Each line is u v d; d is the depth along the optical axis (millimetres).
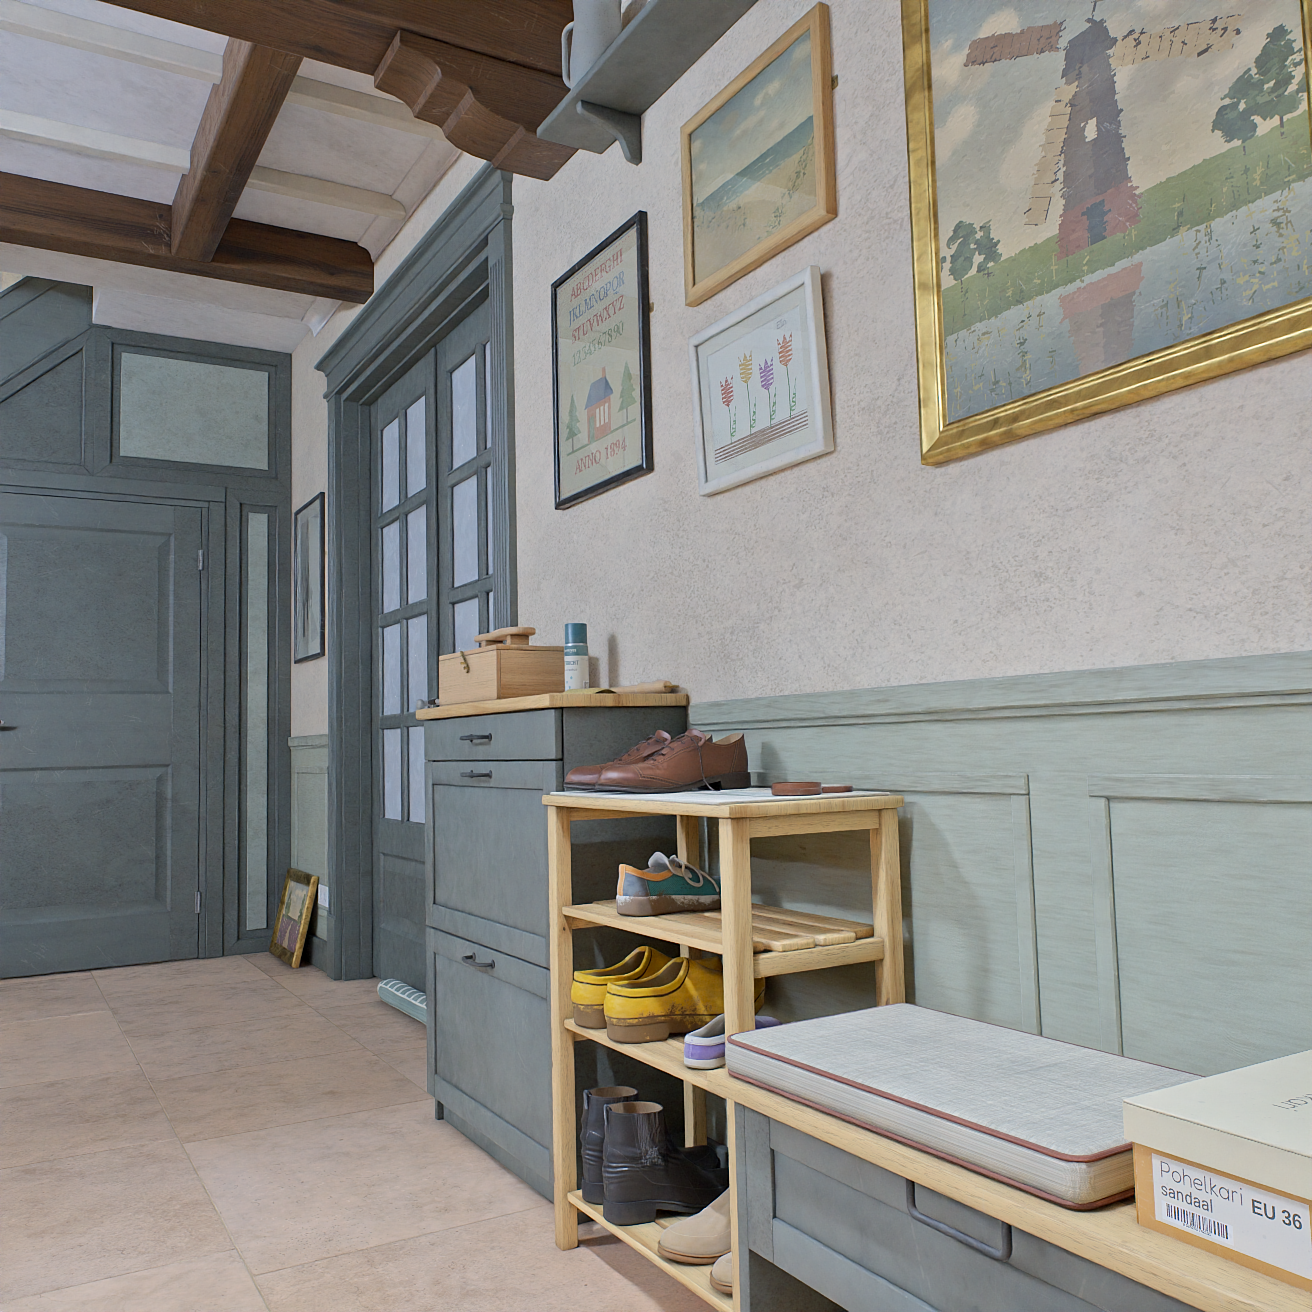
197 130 3532
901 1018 1553
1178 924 1389
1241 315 1318
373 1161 2515
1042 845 1569
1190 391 1390
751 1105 1420
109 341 5124
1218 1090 1033
